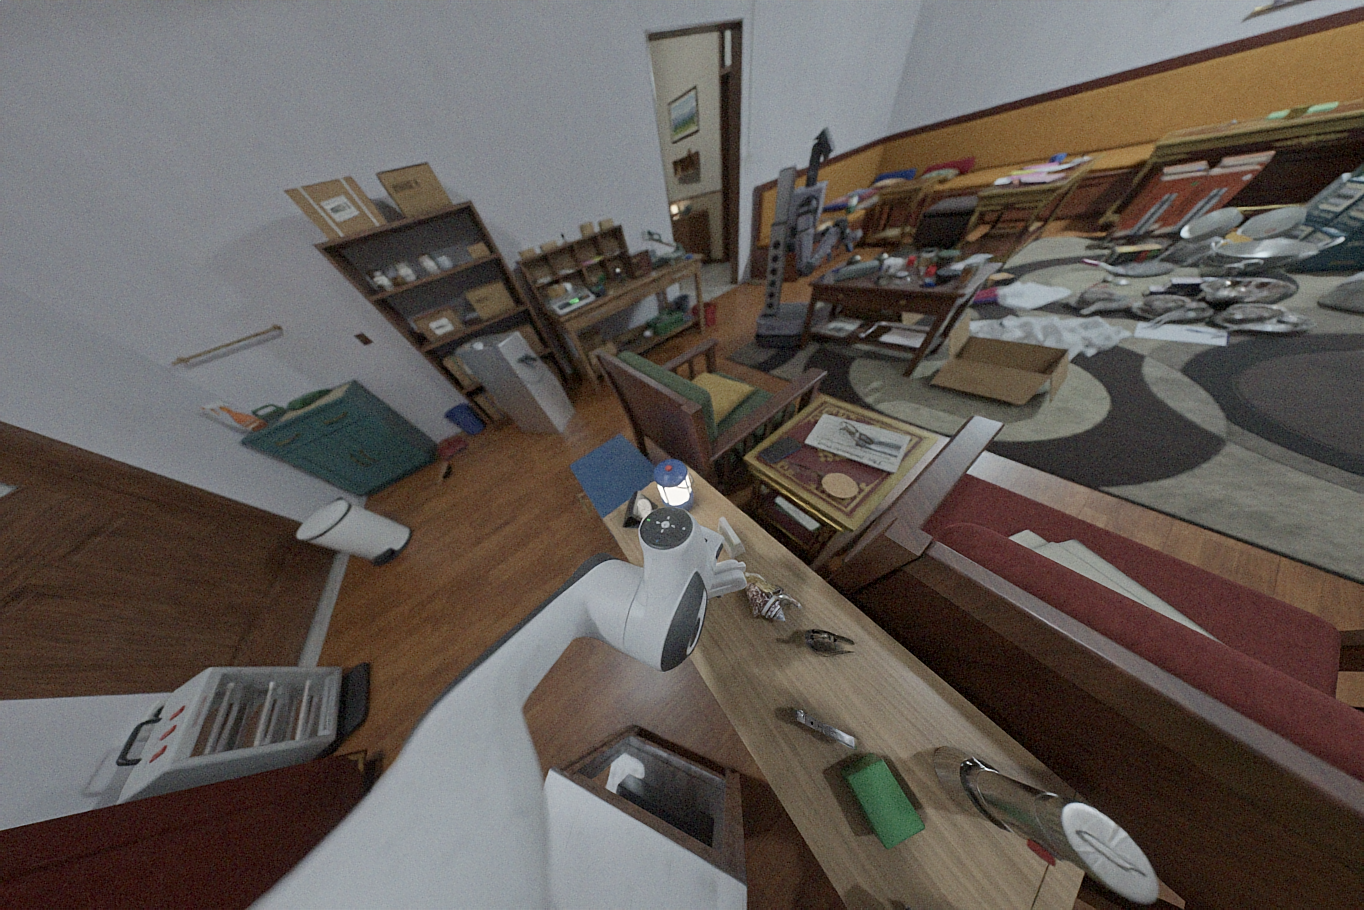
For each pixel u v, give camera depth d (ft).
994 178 9.910
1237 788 0.792
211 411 5.358
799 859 2.216
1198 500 3.202
